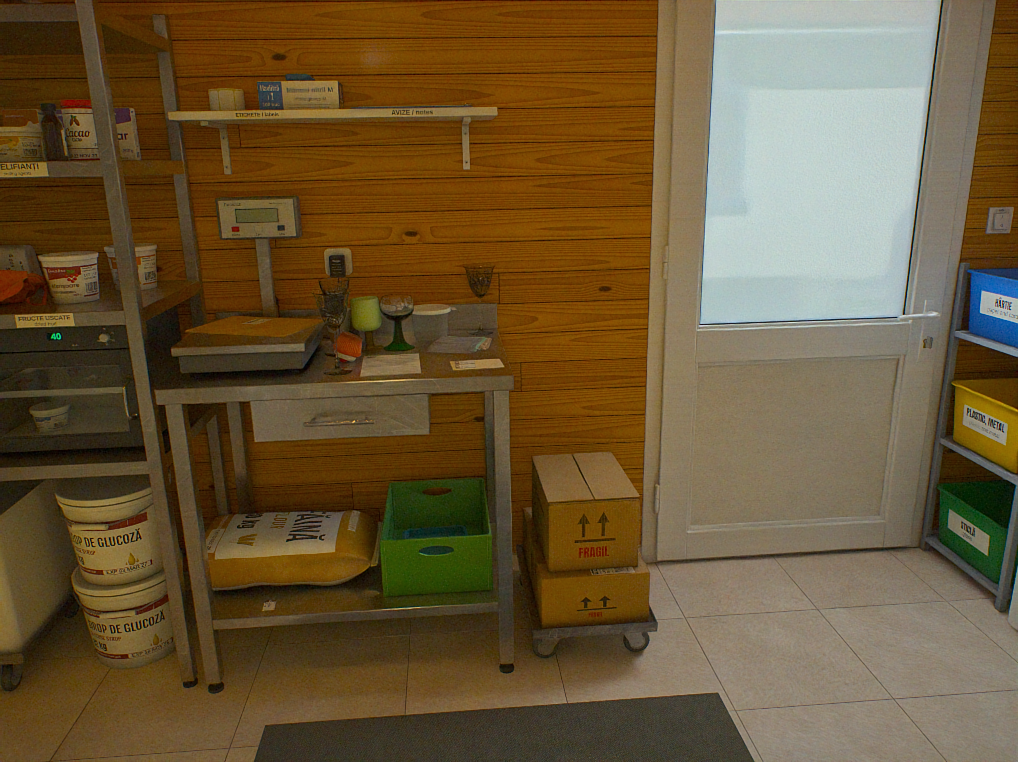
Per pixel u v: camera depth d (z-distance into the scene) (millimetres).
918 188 2425
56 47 1987
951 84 2325
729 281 2458
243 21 2140
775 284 2473
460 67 2217
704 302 2470
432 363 2002
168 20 2109
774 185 2387
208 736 1920
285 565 2128
